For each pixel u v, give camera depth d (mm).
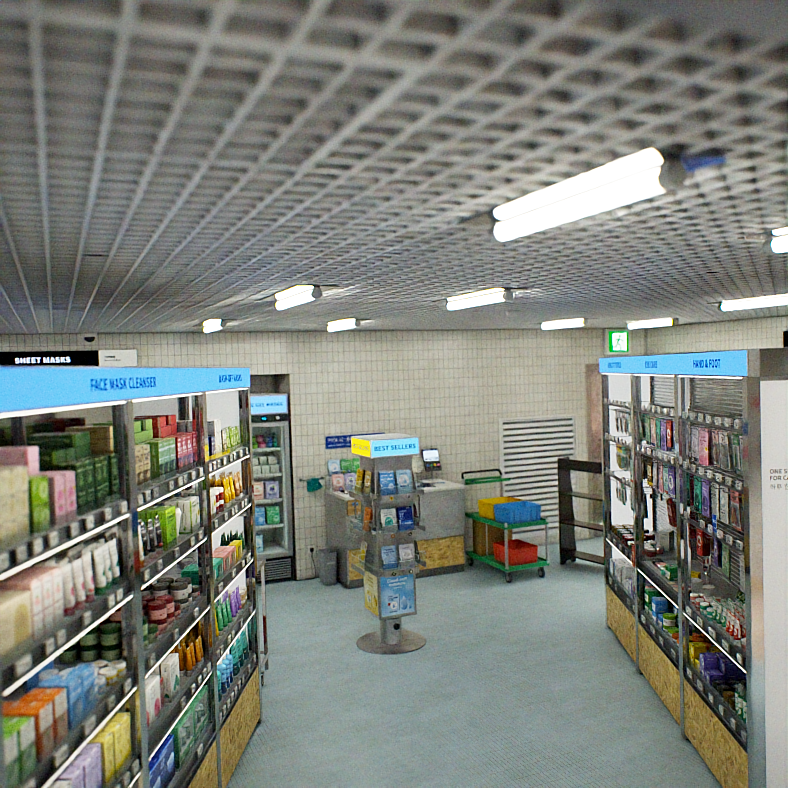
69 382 2324
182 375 3395
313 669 5530
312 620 6620
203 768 3533
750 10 784
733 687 3847
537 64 1153
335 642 6066
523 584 7506
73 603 2380
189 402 4656
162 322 6081
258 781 4035
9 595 2079
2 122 1318
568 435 9211
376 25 960
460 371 8612
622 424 5870
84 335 6828
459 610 6766
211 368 3853
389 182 1782
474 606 6866
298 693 5125
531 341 8977
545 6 961
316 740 4464
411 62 1073
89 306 4540
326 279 3562
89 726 2402
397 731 4543
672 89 1207
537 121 1353
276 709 4892
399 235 2521
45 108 1268
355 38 1038
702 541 4181
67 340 6995
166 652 3094
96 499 2559
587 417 9310
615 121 1419
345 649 5907
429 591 7371
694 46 1058
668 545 5454
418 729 4560
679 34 1047
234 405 4646
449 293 4462
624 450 5756
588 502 9349
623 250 2949
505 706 4831
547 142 1504
